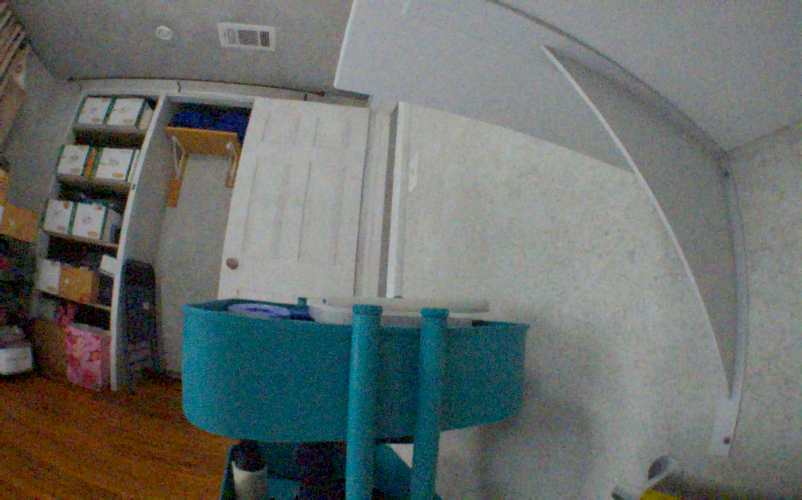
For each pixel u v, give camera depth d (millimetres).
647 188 130
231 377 174
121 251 1576
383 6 117
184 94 1896
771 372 112
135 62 1614
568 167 381
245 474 344
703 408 163
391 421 205
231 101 2032
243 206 1751
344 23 1531
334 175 1899
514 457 381
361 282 1850
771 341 120
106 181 1623
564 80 151
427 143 923
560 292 372
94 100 1597
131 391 1414
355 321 195
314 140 1923
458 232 673
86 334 1316
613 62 127
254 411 174
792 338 102
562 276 373
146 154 1744
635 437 219
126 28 1291
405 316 271
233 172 2430
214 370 172
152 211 1988
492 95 175
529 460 351
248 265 1693
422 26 128
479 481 442
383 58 151
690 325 199
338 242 1824
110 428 946
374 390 187
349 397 186
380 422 202
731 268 158
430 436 192
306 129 1923
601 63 127
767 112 113
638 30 104
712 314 136
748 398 125
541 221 425
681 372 196
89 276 1426
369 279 1867
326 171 1894
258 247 1725
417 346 223
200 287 2206
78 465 573
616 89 138
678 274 220
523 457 364
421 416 197
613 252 300
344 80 170
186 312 185
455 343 235
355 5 117
